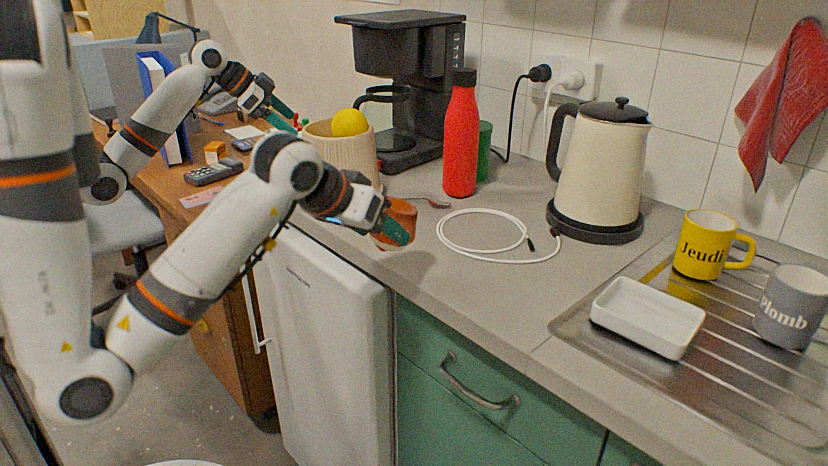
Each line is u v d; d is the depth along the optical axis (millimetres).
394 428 1100
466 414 864
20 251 431
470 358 806
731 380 633
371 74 1114
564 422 697
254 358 1547
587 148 881
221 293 586
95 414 503
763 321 692
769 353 676
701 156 991
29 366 470
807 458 521
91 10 2145
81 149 555
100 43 2149
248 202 549
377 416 1020
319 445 1298
